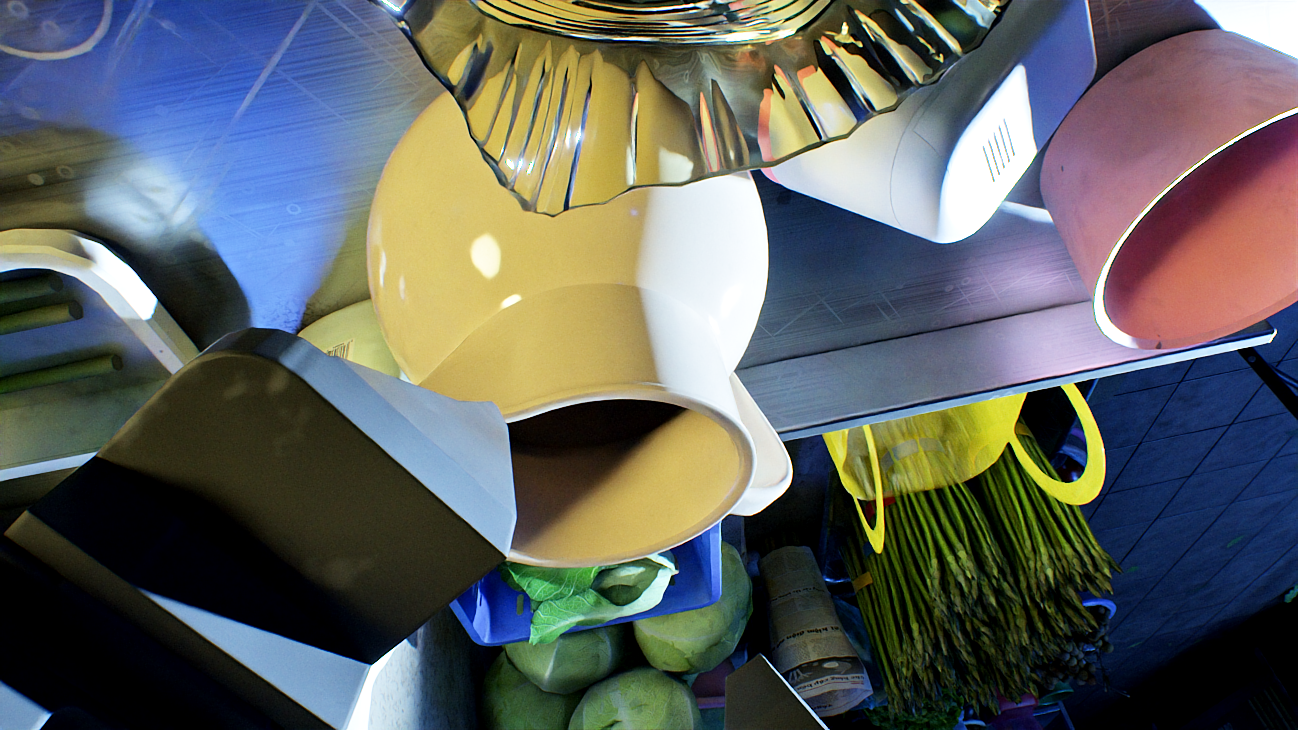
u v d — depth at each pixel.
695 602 0.821
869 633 1.327
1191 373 2.044
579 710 0.862
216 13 0.262
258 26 0.268
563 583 0.710
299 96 0.289
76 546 0.053
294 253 0.341
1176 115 0.298
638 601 0.724
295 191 0.319
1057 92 0.262
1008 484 1.004
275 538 0.063
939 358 0.441
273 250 0.338
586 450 0.275
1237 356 2.020
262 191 0.316
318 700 0.061
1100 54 0.333
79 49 0.263
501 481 0.079
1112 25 0.323
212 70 0.276
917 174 0.245
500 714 0.929
